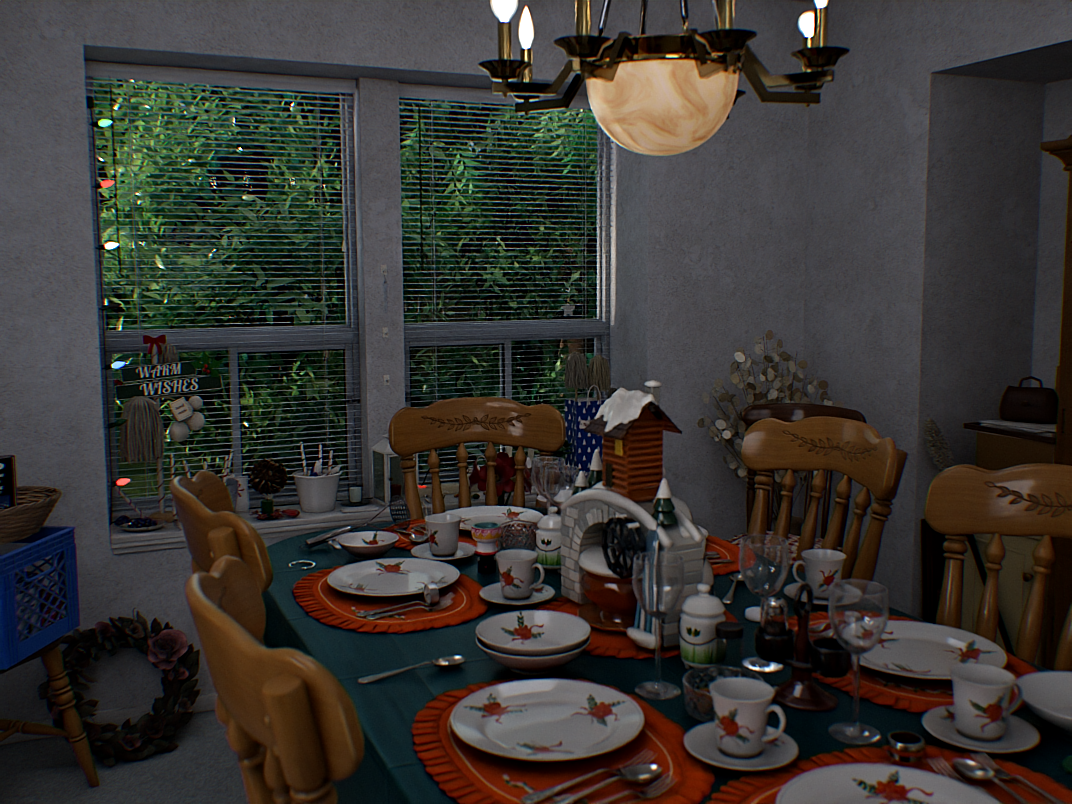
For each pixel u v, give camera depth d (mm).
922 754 1378
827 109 4070
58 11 3067
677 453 4088
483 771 1369
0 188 3053
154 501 3634
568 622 1807
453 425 3317
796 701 1573
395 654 1808
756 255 4143
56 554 2786
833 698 1587
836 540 2746
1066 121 3735
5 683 3195
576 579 2037
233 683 1225
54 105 3088
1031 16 3210
